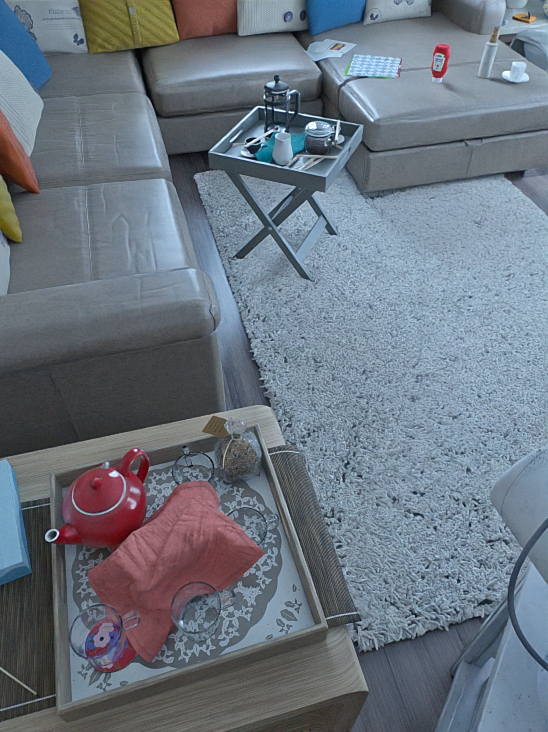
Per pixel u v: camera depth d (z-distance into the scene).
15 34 2.391
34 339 1.270
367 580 1.455
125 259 1.706
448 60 2.817
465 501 1.615
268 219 2.178
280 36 3.053
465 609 1.413
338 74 2.760
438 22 3.190
